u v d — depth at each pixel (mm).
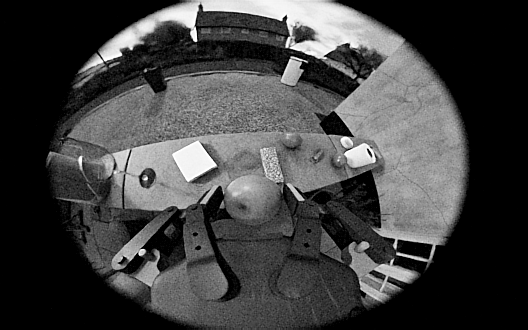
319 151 307
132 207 142
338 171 308
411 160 261
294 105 1199
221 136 275
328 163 311
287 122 1003
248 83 1298
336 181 289
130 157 189
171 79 1169
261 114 981
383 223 400
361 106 541
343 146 371
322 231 704
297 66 1066
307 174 278
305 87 1742
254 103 1049
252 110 986
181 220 51
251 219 80
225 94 1054
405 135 276
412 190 241
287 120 1018
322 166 300
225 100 996
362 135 636
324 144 344
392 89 219
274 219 436
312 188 263
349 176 312
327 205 59
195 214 52
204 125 805
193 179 210
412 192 238
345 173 312
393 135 367
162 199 179
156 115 759
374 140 536
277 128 936
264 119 956
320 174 287
